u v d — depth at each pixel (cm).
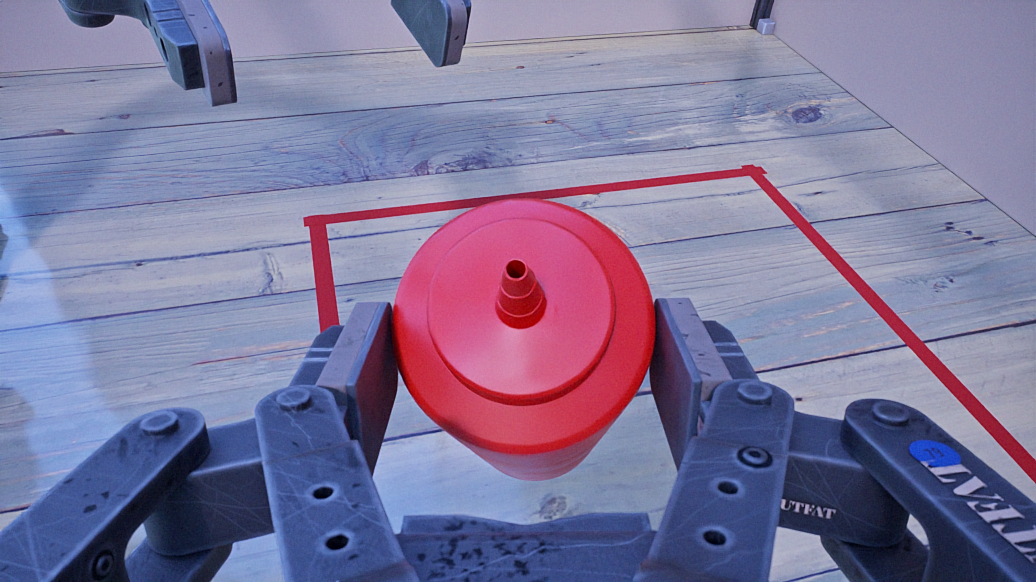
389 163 78.5
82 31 88.9
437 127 84.7
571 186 76.8
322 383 12.1
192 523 10.9
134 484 9.6
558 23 104.6
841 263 69.1
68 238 66.4
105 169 75.0
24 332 57.5
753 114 91.0
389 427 52.3
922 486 9.3
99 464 10.0
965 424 55.1
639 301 15.0
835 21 97.3
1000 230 74.6
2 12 85.4
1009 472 51.9
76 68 91.4
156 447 10.3
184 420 11.0
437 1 21.6
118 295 61.1
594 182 77.6
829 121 90.6
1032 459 52.9
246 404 53.2
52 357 55.7
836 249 70.8
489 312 13.9
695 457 9.1
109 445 10.4
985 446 53.6
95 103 85.1
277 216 70.4
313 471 9.0
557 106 90.1
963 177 81.3
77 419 51.5
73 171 74.4
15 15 85.9
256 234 68.2
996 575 8.2
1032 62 71.6
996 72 75.5
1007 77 74.4
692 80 97.4
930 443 10.1
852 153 84.9
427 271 15.3
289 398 11.2
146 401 53.0
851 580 11.0
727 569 7.4
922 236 73.1
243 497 11.0
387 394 14.9
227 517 11.0
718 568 7.4
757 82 97.9
